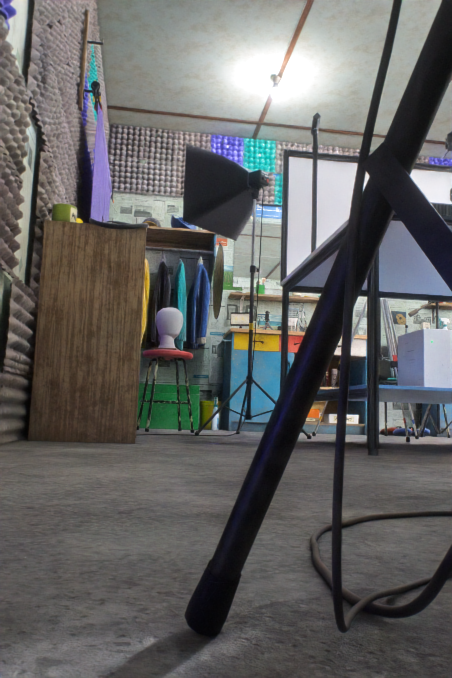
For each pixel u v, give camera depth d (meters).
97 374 2.106
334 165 3.332
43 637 0.274
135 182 5.066
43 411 2.062
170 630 0.289
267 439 0.264
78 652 0.259
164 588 0.359
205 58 4.119
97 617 0.304
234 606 0.329
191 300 4.934
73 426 2.071
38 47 1.983
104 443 2.042
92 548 0.458
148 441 2.307
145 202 5.084
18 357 1.863
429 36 0.230
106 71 4.316
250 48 3.991
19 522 0.554
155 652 0.262
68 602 0.326
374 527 0.591
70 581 0.367
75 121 2.974
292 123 4.983
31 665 0.244
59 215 2.166
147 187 5.073
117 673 0.239
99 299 2.140
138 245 2.187
